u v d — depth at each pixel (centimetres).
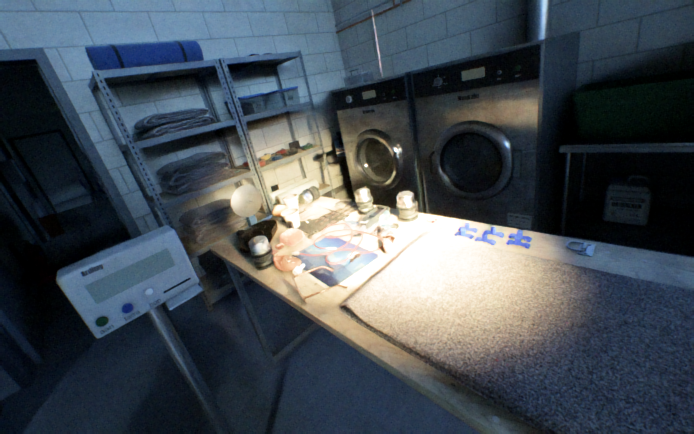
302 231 143.4
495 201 211.4
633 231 192.3
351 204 162.9
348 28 343.1
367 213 144.5
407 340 68.9
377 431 134.5
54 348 245.0
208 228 243.0
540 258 85.9
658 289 67.1
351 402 149.5
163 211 211.8
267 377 174.1
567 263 81.8
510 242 97.3
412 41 298.8
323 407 150.2
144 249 82.1
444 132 214.0
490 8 241.8
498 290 77.4
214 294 251.0
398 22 301.1
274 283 106.4
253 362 186.8
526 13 227.0
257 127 305.3
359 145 280.0
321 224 144.4
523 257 87.4
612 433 45.0
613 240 188.3
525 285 77.0
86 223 636.2
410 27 294.5
